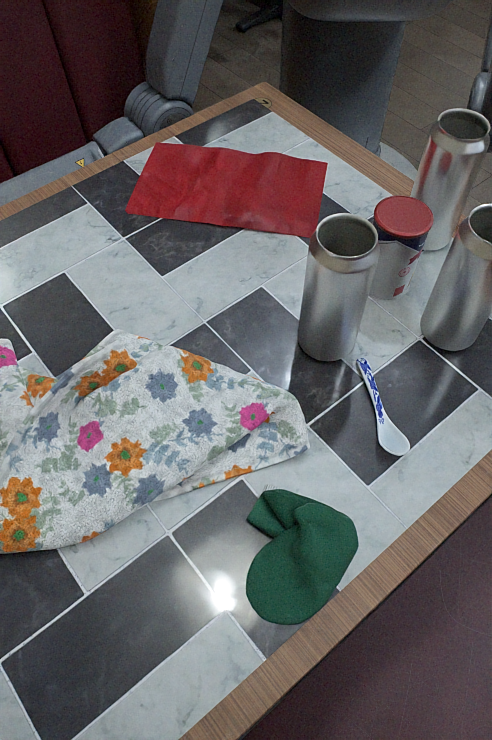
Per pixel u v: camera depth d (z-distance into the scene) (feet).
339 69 4.284
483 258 1.700
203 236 2.452
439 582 2.533
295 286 2.296
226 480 1.847
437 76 7.549
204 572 1.688
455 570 2.561
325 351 2.015
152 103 3.520
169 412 1.847
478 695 2.287
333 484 1.838
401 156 5.171
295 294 2.273
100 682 1.528
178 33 3.223
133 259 2.380
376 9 3.242
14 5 3.286
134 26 3.845
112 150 3.528
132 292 2.281
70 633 1.596
